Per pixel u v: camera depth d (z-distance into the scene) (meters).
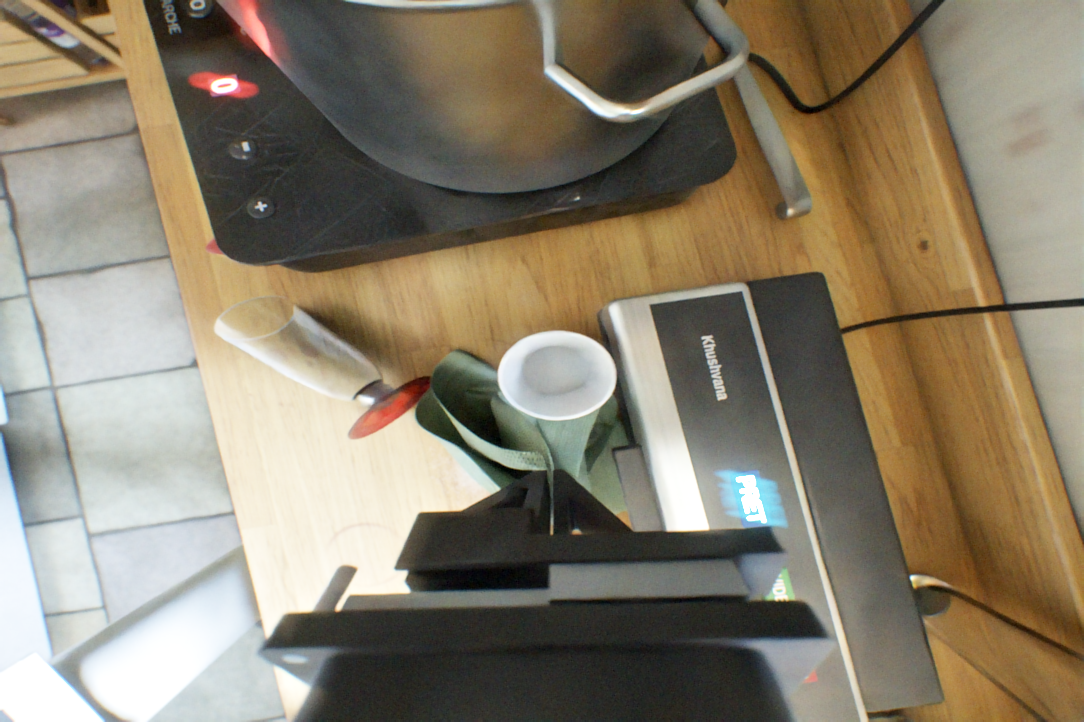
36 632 1.091
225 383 0.293
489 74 0.133
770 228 0.295
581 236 0.295
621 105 0.128
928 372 0.279
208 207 0.234
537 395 0.265
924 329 0.273
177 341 1.180
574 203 0.234
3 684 0.317
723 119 0.235
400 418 0.292
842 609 0.225
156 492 1.166
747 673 0.058
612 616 0.065
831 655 0.213
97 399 1.175
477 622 0.066
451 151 0.184
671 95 0.128
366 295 0.295
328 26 0.118
